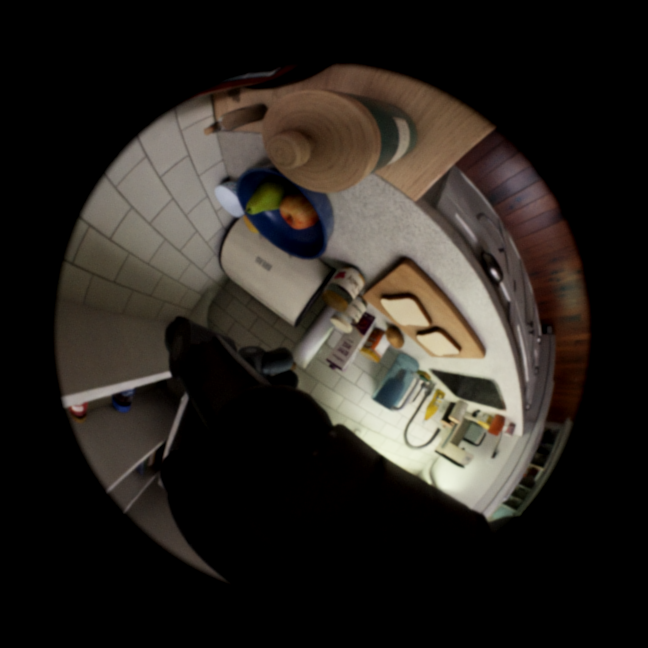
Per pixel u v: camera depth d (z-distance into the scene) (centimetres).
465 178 31.6
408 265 25.2
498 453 41.9
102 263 8.8
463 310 25.5
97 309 11.1
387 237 24.9
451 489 53.3
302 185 10.3
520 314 27.7
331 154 6.4
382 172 14.1
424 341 40.7
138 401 34.0
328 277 45.5
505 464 30.7
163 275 31.2
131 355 17.6
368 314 58.4
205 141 11.3
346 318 77.7
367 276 39.7
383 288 36.0
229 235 43.1
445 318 28.8
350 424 75.3
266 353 9.7
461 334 28.4
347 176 7.7
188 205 23.8
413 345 56.1
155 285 29.9
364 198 20.1
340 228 29.9
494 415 47.0
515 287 27.0
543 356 39.5
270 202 22.5
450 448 65.6
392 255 28.0
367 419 77.0
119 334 16.6
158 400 45.8
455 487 52.0
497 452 43.2
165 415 43.2
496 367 27.6
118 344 15.1
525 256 37.7
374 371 78.8
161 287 32.8
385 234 24.5
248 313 69.9
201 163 16.4
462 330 27.2
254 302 70.6
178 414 34.0
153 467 28.7
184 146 8.5
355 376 77.0
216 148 15.5
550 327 36.4
